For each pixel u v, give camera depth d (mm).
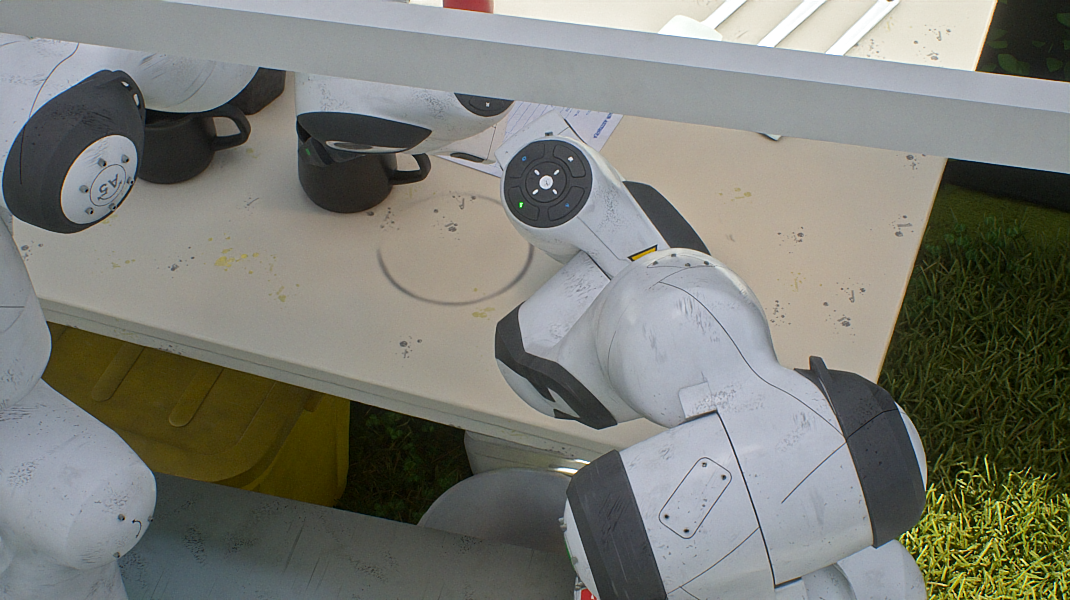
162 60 1597
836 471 1321
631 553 1321
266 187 2222
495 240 2173
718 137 2264
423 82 672
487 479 2618
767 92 630
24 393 1661
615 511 1326
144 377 2508
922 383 2995
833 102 625
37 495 1701
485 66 659
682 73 635
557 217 1672
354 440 2949
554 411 1698
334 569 2104
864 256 2155
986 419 2934
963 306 3050
